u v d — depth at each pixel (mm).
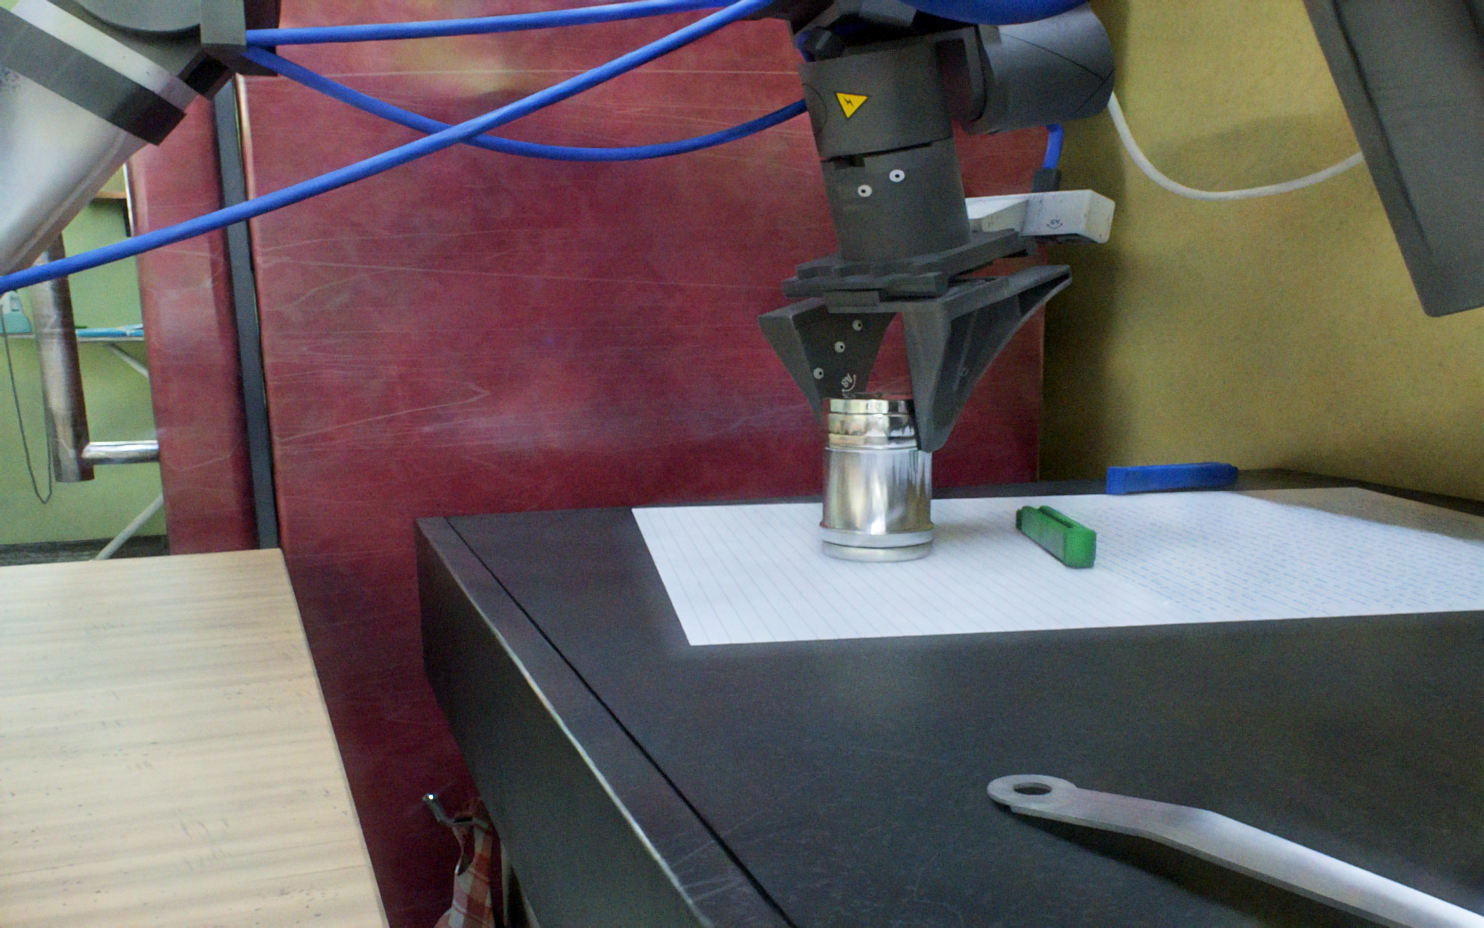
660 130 866
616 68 482
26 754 424
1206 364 960
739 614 498
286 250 809
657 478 917
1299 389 877
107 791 392
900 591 534
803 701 392
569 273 867
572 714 381
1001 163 949
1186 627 475
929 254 570
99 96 480
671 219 881
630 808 311
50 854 348
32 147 489
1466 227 237
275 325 816
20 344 3810
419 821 916
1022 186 959
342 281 823
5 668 523
